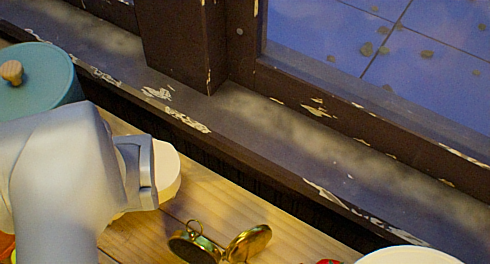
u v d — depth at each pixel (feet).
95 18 3.018
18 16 3.040
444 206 2.214
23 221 0.747
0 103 2.205
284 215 2.478
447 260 1.645
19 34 2.992
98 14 2.992
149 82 2.681
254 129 2.484
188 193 2.554
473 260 2.050
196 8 2.155
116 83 2.700
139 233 2.412
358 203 2.226
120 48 2.848
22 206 0.763
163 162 2.353
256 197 2.541
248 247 2.197
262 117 2.532
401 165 2.353
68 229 0.739
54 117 0.843
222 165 3.108
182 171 2.637
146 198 1.543
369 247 2.782
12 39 3.290
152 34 2.501
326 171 2.332
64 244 0.714
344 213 2.279
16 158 0.803
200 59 2.416
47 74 2.317
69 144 0.814
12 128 0.837
